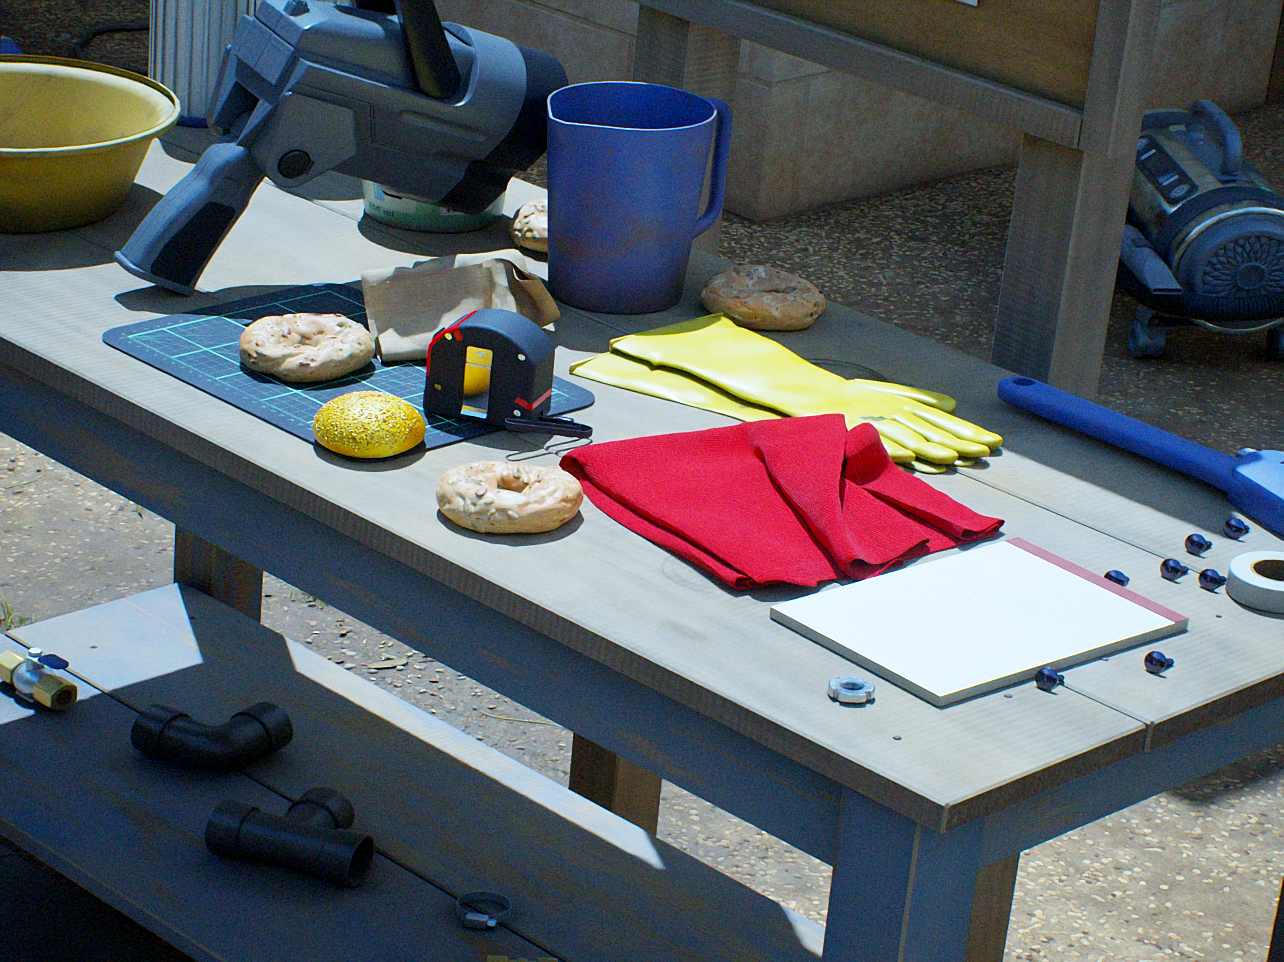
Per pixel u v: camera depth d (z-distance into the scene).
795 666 2.150
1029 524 2.375
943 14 2.638
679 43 2.863
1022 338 2.687
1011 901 2.948
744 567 2.244
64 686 3.079
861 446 2.400
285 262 2.747
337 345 2.517
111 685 3.149
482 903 2.839
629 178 2.627
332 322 2.554
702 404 2.532
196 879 2.842
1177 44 5.505
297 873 2.863
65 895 3.154
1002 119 2.610
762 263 4.855
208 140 3.013
